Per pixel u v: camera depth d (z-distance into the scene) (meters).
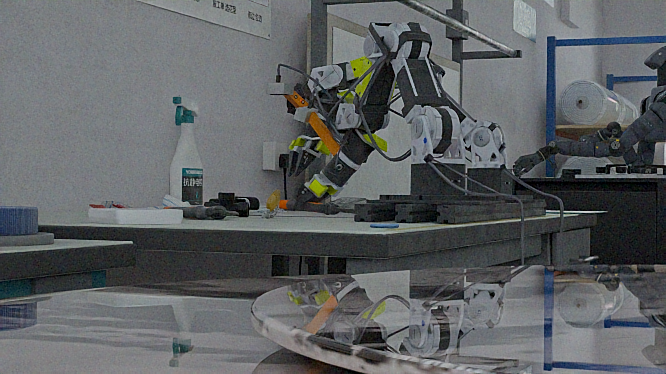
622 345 0.567
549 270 1.097
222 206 1.989
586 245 2.950
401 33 2.161
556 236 2.583
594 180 3.792
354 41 3.756
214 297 1.103
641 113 6.003
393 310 0.718
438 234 1.706
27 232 1.465
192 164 2.728
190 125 2.746
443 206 1.875
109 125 2.662
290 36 3.610
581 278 1.001
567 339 0.588
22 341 0.778
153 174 2.846
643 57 9.282
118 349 0.745
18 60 2.349
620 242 3.707
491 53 4.908
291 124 3.623
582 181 3.832
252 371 0.662
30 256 1.365
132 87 2.753
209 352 0.736
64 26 2.495
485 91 5.883
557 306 0.755
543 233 2.441
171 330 0.846
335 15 3.614
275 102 3.510
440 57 4.679
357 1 3.474
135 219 1.690
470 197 2.063
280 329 0.633
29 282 1.421
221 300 1.075
